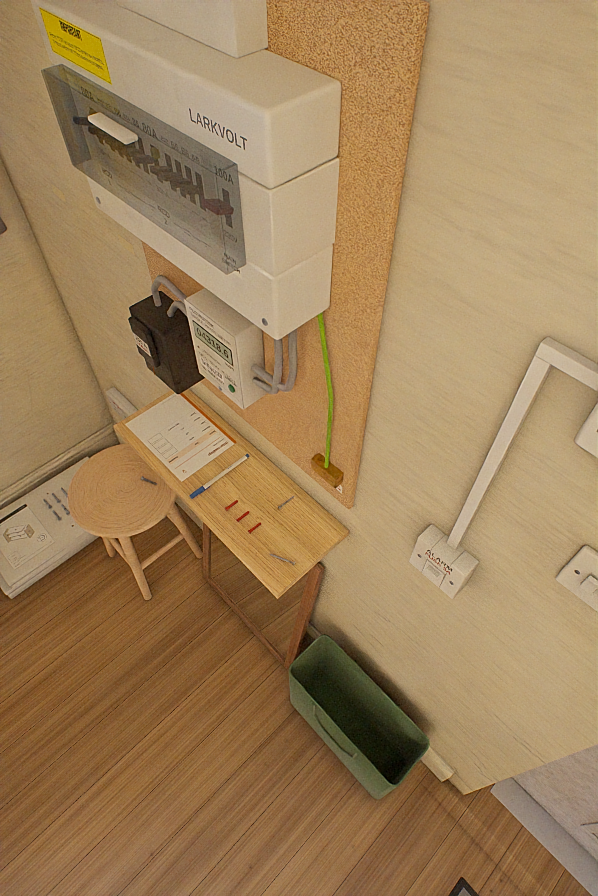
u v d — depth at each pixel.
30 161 1.210
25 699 1.672
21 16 0.875
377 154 0.507
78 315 1.649
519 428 0.582
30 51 0.920
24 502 1.986
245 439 1.201
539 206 0.436
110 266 1.216
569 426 0.537
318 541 1.056
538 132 0.406
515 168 0.433
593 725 0.818
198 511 1.095
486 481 0.658
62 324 1.742
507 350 0.540
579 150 0.393
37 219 1.410
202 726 1.628
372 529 0.994
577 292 0.453
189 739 1.608
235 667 1.726
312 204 0.552
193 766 1.568
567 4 0.351
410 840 1.468
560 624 0.734
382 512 0.927
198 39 0.536
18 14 0.879
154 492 1.578
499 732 1.093
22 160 1.244
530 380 0.524
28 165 1.234
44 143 1.096
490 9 0.385
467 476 0.700
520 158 0.426
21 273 1.553
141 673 1.716
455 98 0.437
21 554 1.865
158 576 1.904
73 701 1.669
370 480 0.895
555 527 0.634
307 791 1.532
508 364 0.549
